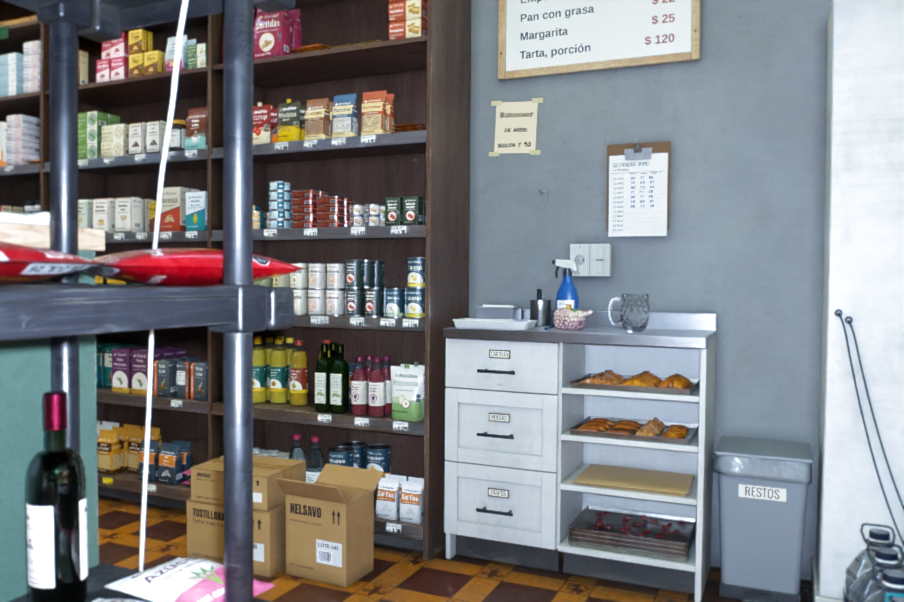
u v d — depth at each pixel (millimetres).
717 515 2689
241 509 973
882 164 2133
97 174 3804
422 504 2815
